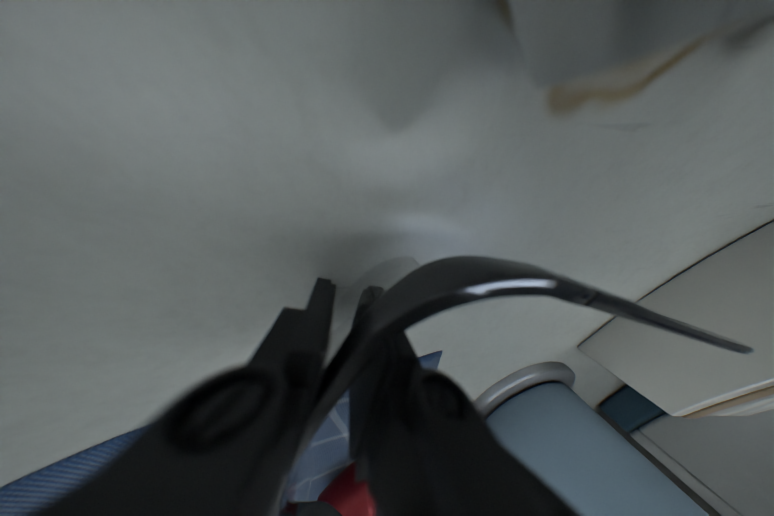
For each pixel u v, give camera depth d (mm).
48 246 55
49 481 88
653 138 94
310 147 57
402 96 58
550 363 207
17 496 87
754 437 258
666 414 299
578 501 156
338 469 178
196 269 65
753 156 118
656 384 171
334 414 134
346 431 151
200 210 57
